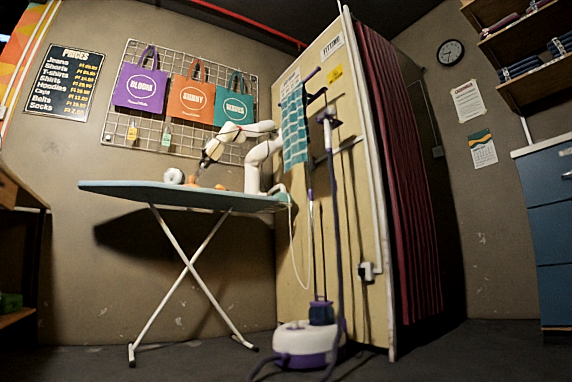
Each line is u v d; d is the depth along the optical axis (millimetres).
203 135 1883
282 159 2033
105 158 1477
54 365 853
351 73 1456
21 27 1253
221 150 1548
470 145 1687
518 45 1244
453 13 1780
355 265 1302
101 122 1499
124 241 1445
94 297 1280
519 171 992
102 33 1588
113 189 1225
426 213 1392
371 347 1271
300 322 1280
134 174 1560
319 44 1759
